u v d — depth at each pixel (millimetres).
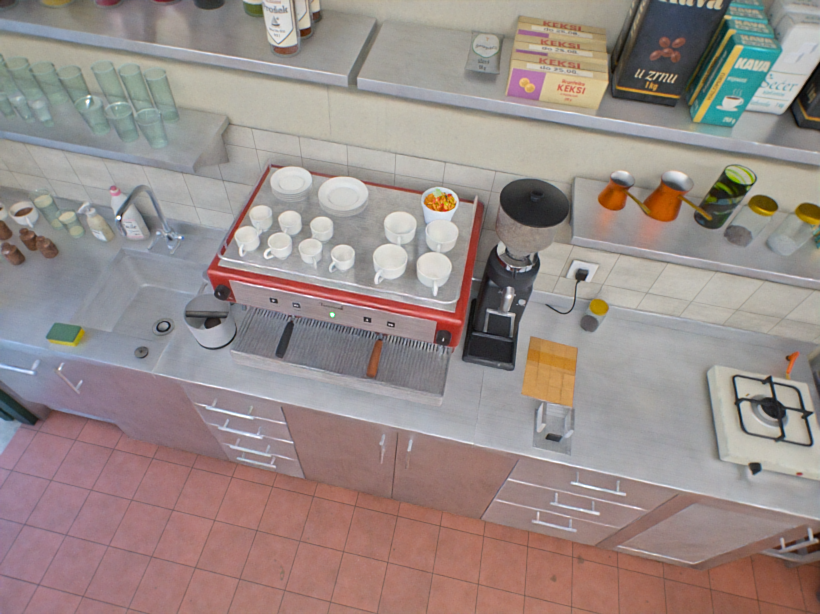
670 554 2065
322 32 1144
